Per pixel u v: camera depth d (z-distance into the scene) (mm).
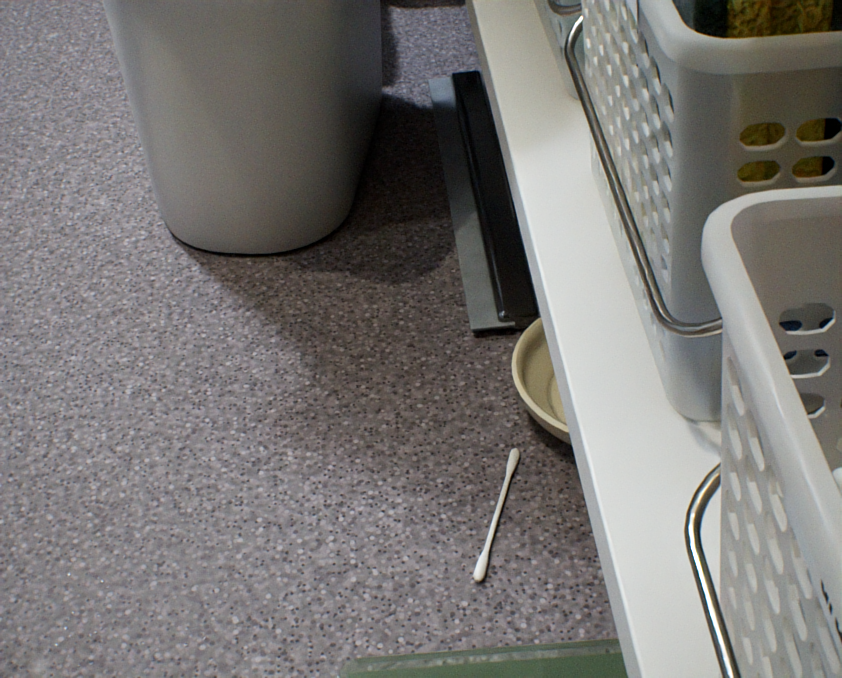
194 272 674
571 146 507
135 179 745
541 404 568
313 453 567
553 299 433
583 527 527
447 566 515
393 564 517
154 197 730
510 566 513
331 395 596
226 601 507
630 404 392
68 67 852
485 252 659
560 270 445
